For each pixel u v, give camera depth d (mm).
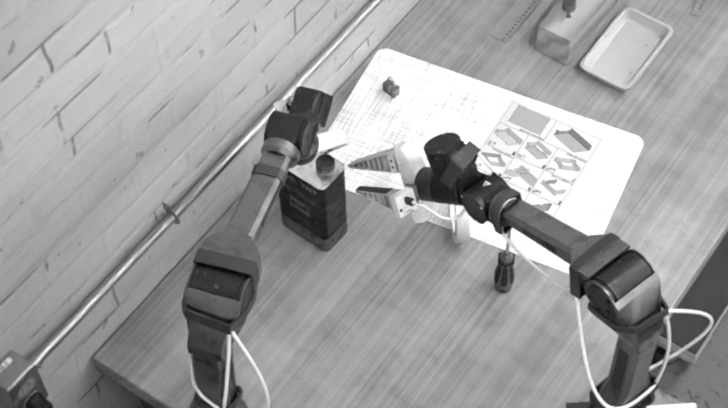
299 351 2376
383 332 2398
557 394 2334
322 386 2339
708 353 3396
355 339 2390
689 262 2483
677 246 2502
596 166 2600
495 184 2107
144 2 1997
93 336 2345
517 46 2768
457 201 2167
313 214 2413
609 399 2091
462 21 2804
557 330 2403
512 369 2360
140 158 2196
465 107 2678
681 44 2774
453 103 2683
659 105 2685
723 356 3392
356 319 2413
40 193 2004
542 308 2428
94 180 2112
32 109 1890
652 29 2787
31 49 1825
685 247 2501
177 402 2320
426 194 2201
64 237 2117
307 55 2525
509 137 2636
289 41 2439
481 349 2381
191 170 2359
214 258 1929
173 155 2282
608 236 1969
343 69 2687
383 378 2348
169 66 2138
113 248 2260
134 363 2361
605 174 2590
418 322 2410
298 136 2059
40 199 2012
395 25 2799
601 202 2554
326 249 2484
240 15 2249
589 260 1941
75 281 2208
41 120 1920
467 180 2136
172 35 2103
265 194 1998
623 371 2030
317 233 2455
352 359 2368
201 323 1920
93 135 2050
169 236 2406
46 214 2044
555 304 2432
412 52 2757
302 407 2317
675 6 2831
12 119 1863
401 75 2722
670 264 2481
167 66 2133
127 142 2140
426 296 2440
